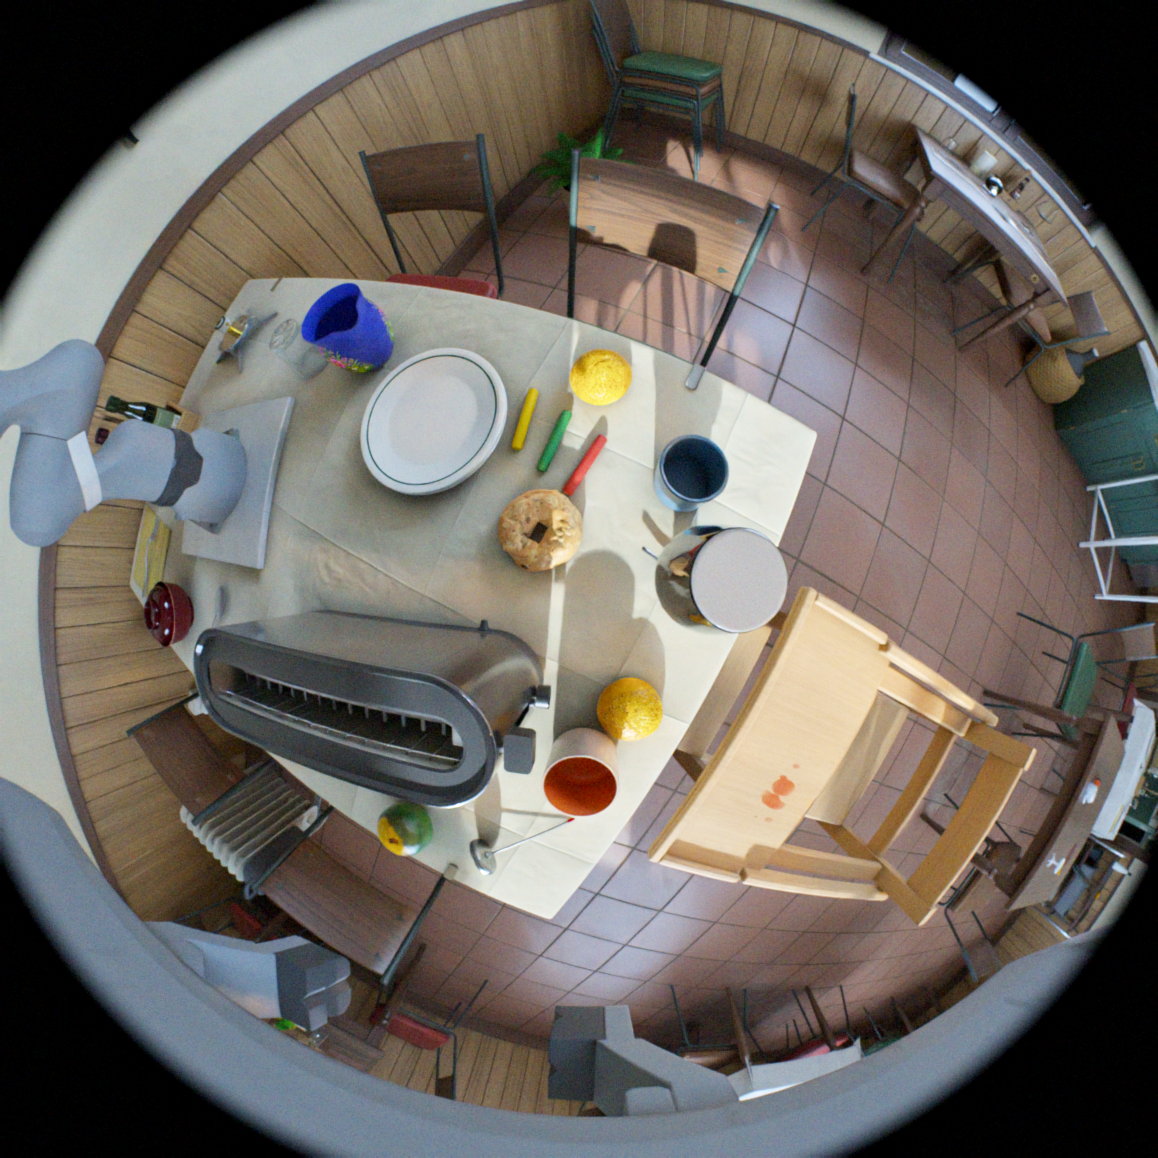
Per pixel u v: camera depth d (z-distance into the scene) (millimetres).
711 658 418
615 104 758
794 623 413
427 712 240
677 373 414
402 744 278
